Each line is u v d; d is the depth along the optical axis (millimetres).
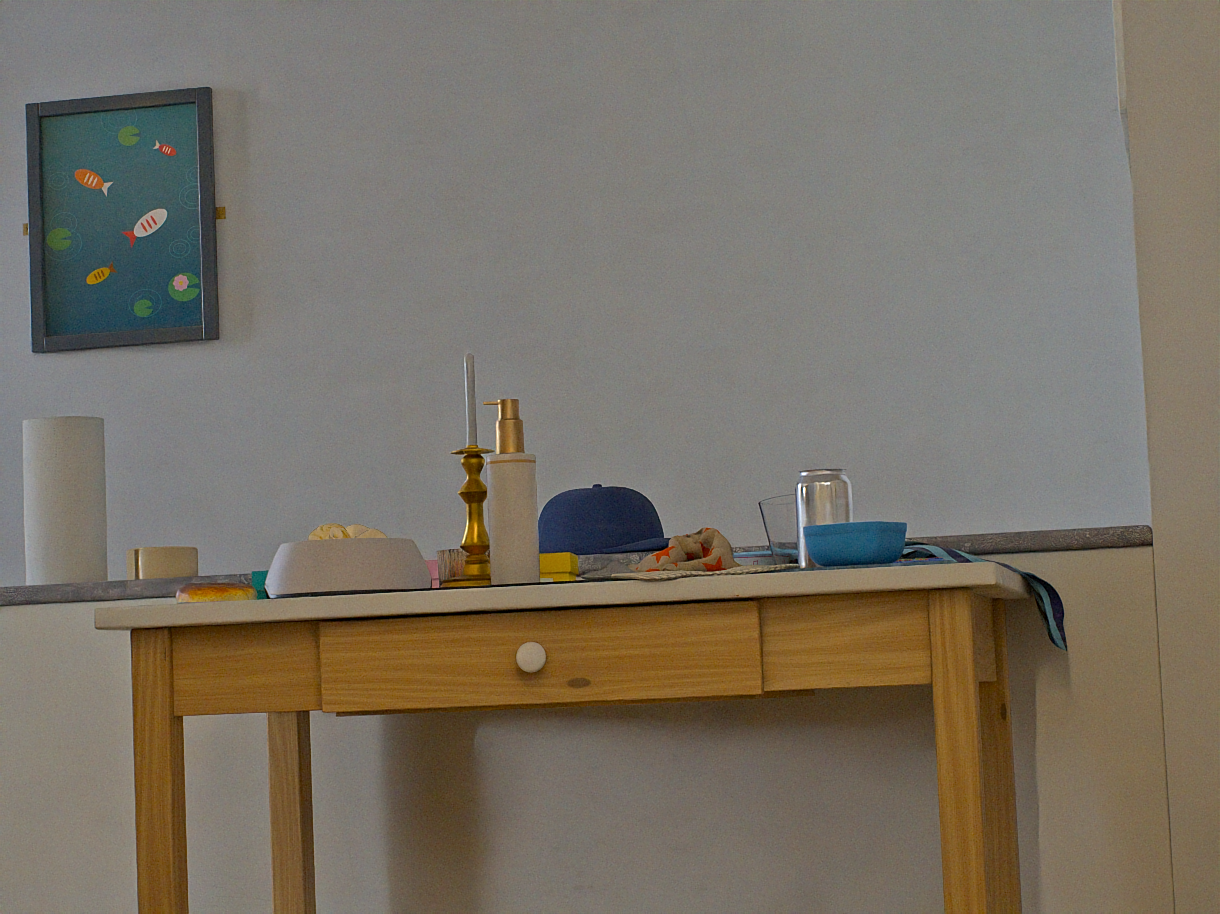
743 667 2889
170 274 4820
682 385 4611
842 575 2849
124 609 3019
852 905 3388
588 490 3543
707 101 4640
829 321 4565
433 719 3523
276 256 4787
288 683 3015
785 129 4607
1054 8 4524
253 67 4824
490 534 3006
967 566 2822
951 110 4548
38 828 3629
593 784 3470
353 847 3533
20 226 4897
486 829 3496
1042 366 4483
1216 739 3308
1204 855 3300
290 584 3060
